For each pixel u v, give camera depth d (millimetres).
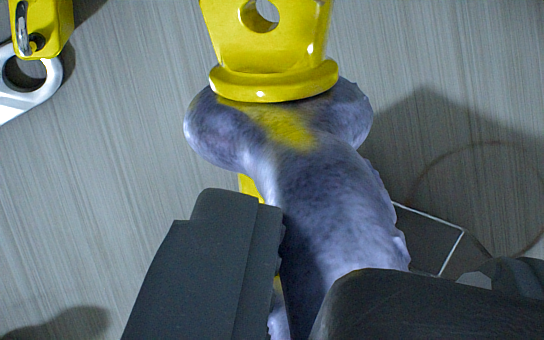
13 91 307
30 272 344
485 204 356
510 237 363
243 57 170
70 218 337
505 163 350
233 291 91
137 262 347
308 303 111
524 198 357
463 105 339
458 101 338
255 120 163
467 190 352
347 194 119
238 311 90
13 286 345
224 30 170
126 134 327
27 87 316
